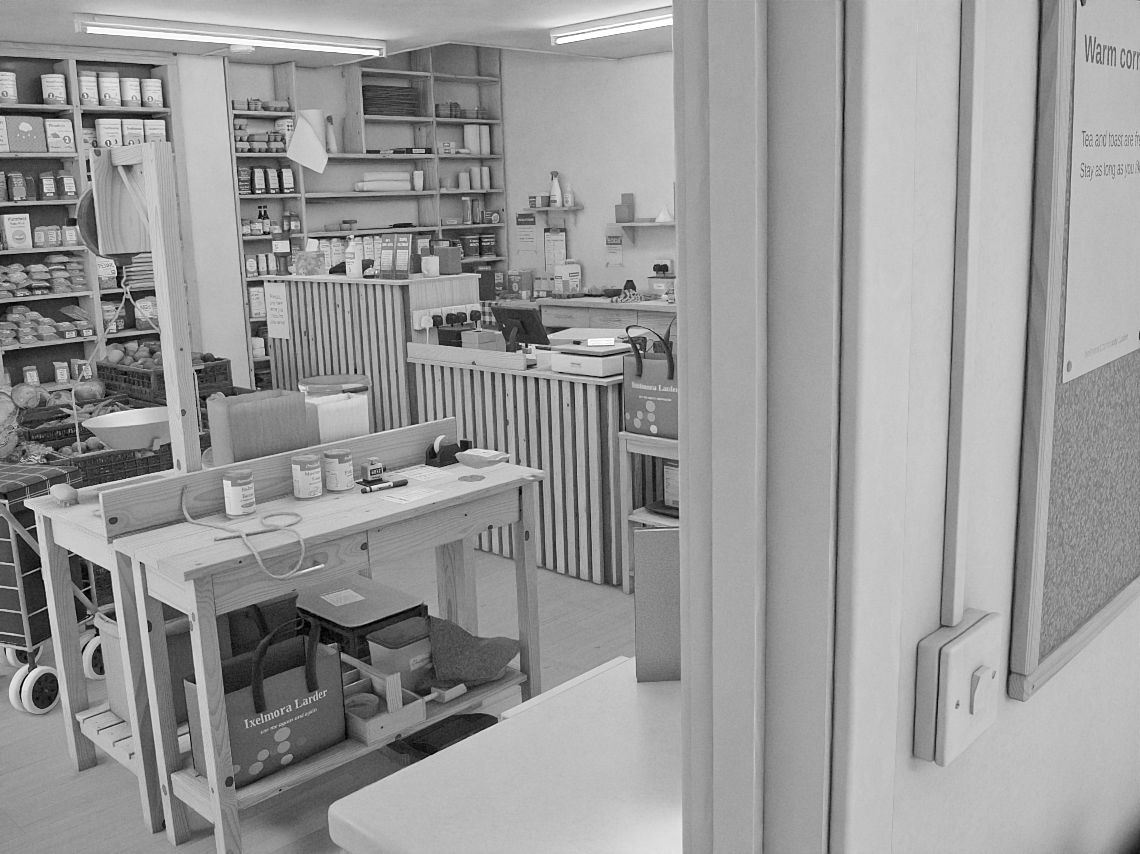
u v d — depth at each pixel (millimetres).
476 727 3125
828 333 591
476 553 4882
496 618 4101
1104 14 809
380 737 2758
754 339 611
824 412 601
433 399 4966
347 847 1247
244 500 2666
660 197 7301
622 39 6474
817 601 625
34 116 5974
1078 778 1028
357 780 2954
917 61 625
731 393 628
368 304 5215
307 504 2775
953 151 672
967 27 658
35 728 3299
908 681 713
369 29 5792
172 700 2606
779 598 643
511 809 1245
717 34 594
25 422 4599
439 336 4950
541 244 8156
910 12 583
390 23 5631
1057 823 997
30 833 2721
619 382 4229
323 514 2678
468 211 8130
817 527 617
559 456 4441
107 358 5158
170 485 2639
